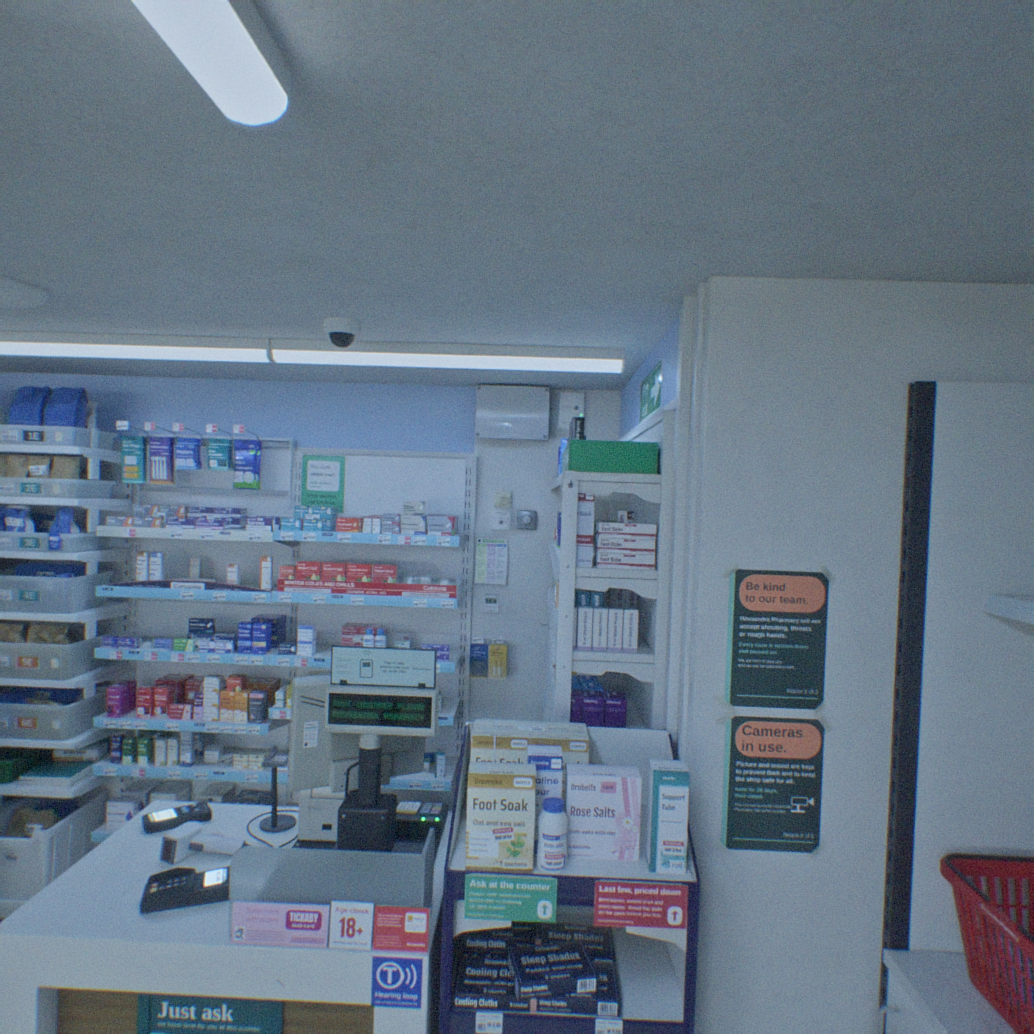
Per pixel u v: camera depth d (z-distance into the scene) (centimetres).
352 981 134.5
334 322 201.7
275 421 323.8
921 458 148.8
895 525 153.3
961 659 149.5
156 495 323.5
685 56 78.3
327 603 292.8
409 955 134.2
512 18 73.1
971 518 148.8
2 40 79.7
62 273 168.3
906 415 152.7
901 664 150.6
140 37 78.3
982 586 149.0
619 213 121.8
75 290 182.9
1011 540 148.6
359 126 95.8
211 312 201.1
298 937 135.6
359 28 75.5
